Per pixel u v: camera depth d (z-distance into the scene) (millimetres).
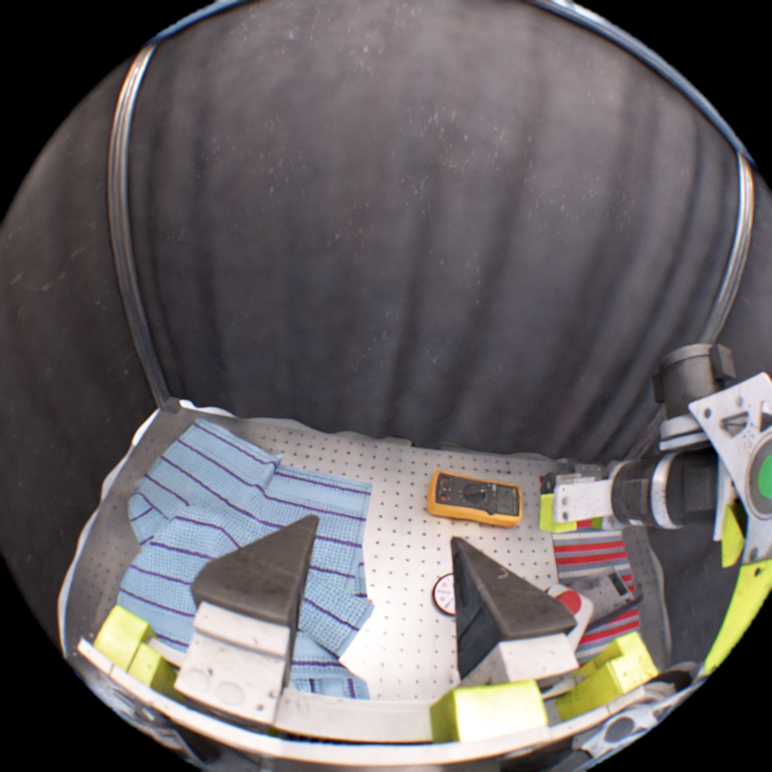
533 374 541
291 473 579
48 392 303
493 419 619
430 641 377
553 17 142
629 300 436
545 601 79
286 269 472
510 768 152
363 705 55
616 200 336
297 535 100
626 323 458
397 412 645
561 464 674
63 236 256
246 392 621
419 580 456
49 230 213
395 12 192
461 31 209
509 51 222
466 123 314
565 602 251
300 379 601
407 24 211
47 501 276
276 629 58
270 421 822
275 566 78
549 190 356
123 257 399
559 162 325
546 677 53
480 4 161
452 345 527
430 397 601
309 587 410
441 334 520
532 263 429
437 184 374
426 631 390
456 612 96
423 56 250
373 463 627
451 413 635
